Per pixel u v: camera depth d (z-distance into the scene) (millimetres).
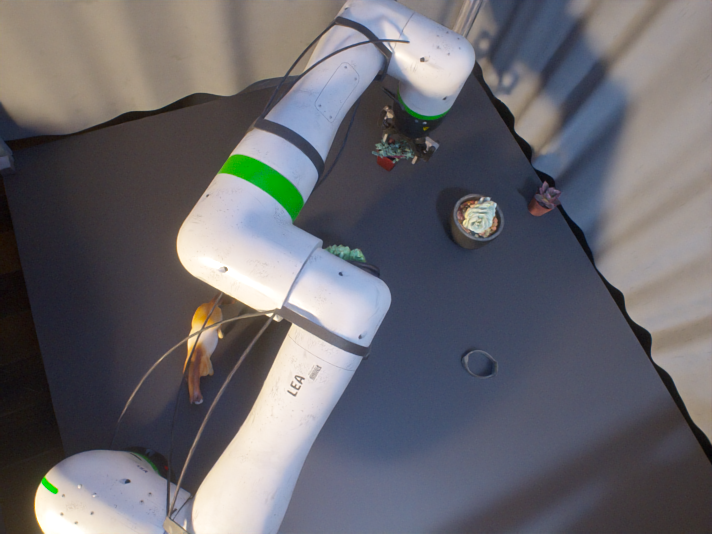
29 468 1463
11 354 1577
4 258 1690
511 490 931
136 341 937
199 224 612
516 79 1219
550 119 1158
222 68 1096
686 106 829
